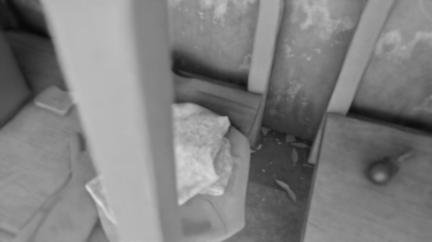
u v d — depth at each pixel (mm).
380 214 568
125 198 241
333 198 585
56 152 626
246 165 639
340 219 559
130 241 290
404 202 585
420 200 590
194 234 515
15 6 935
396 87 737
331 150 657
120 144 198
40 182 582
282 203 784
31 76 766
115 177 225
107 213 530
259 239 723
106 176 228
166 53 185
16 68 655
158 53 175
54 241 492
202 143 590
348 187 601
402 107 764
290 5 692
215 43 809
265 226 744
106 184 236
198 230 522
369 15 577
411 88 727
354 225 552
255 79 741
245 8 727
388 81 734
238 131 669
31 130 659
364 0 595
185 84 770
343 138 679
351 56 636
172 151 240
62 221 513
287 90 833
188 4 763
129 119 179
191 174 574
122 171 217
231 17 751
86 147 616
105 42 149
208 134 601
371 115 804
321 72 771
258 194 798
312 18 695
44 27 953
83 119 193
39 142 640
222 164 595
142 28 152
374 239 538
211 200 562
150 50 165
